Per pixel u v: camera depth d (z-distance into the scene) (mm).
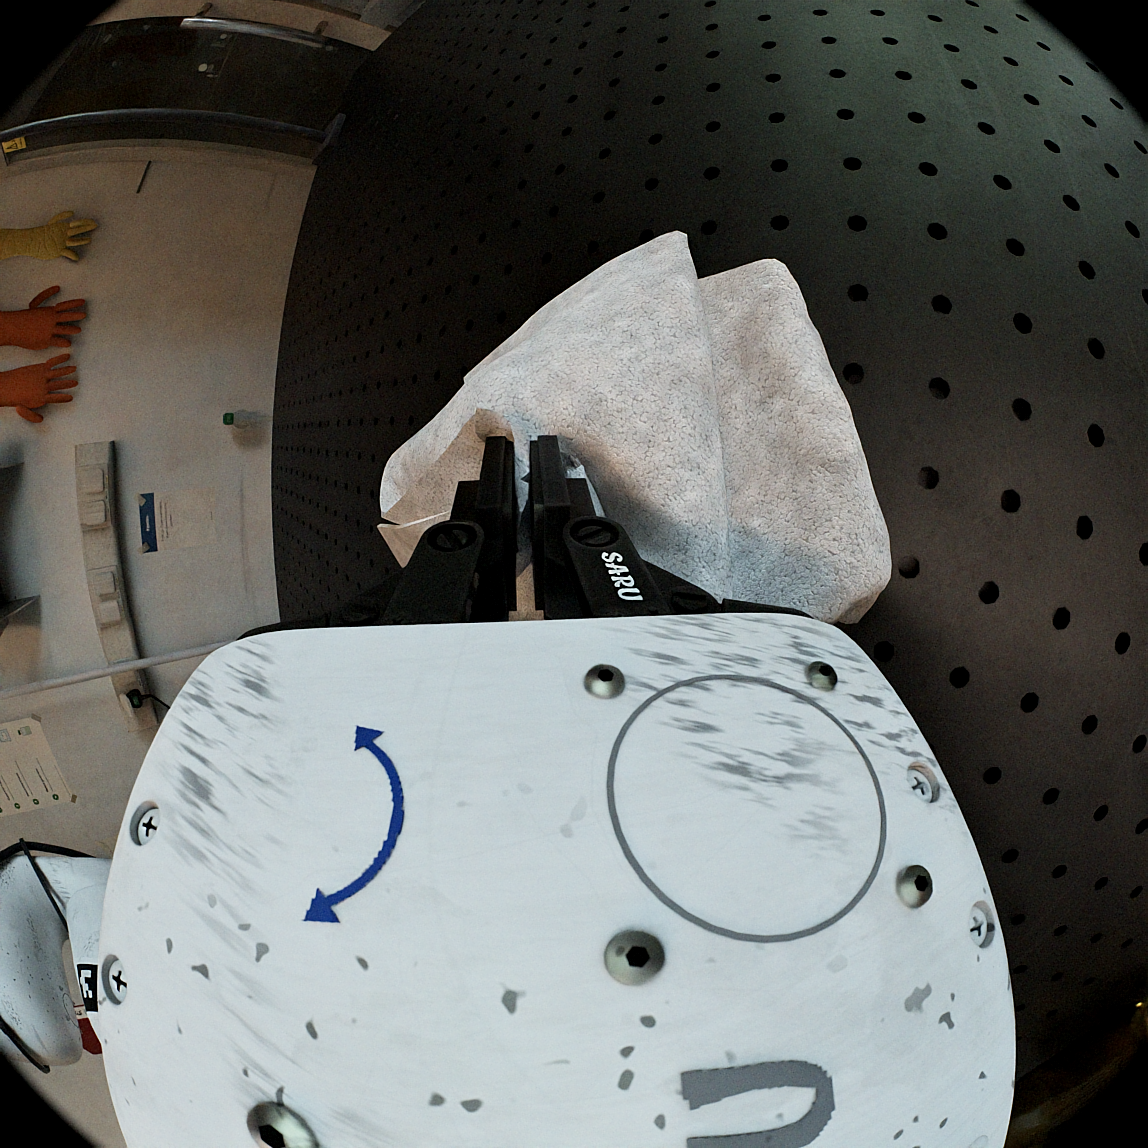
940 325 78
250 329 813
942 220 66
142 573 771
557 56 125
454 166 187
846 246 89
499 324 182
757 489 116
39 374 395
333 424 321
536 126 145
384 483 165
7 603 449
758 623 55
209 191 550
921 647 98
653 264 118
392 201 234
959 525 87
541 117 142
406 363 237
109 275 461
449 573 71
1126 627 53
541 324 154
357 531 309
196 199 536
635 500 117
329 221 317
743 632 53
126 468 678
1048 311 54
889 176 71
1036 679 74
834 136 76
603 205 136
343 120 303
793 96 77
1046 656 72
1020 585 77
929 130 54
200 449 821
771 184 96
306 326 361
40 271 292
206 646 852
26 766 488
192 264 621
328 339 319
